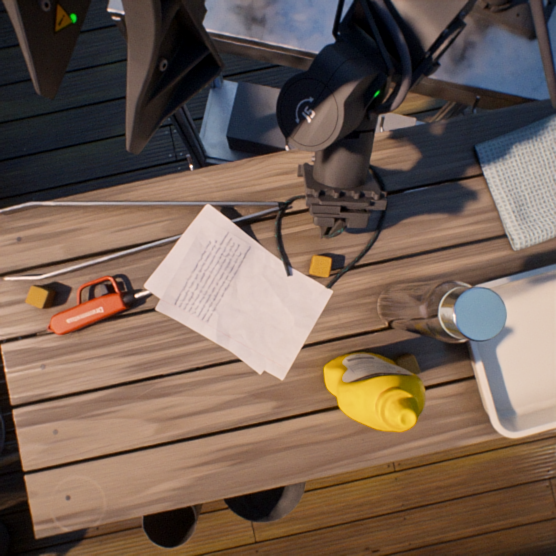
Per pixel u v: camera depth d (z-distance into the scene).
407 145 0.517
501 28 0.570
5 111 1.369
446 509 1.319
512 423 0.482
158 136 1.367
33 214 0.512
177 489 0.498
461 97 0.603
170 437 0.501
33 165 1.362
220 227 0.493
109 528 1.315
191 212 0.512
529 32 0.565
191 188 0.514
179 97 0.219
